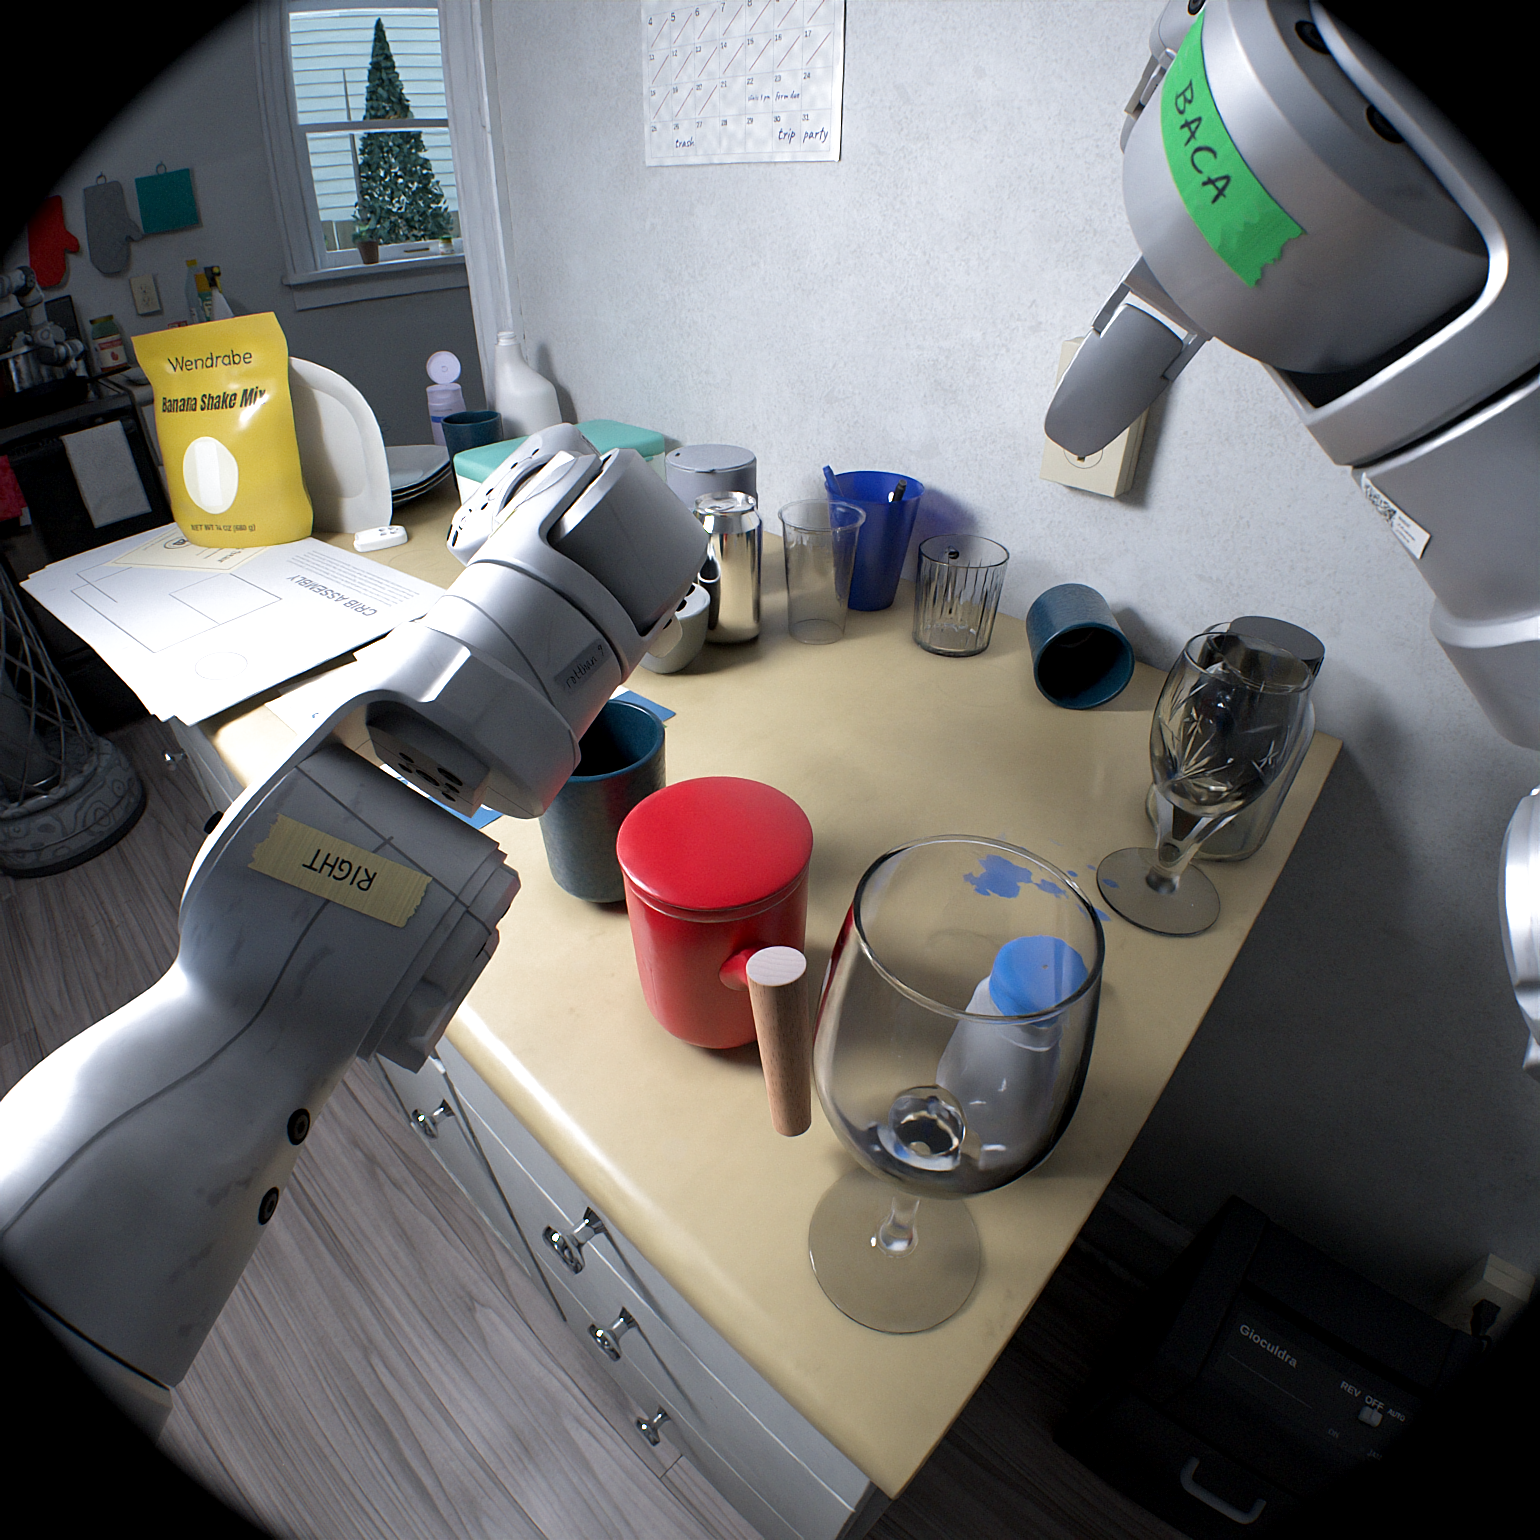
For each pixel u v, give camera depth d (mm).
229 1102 160
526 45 889
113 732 2209
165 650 699
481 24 897
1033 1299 306
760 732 629
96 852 1776
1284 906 739
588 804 416
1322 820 680
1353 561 578
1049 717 653
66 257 2004
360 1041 181
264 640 715
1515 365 81
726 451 773
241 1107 161
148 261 2202
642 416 1054
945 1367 286
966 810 556
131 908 1657
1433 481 98
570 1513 870
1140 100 235
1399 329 104
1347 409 103
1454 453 93
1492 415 87
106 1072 146
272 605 773
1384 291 94
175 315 2338
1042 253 632
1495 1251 704
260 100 2191
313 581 819
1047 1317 1072
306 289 2594
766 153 751
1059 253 623
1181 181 102
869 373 797
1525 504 89
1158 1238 1032
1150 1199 1045
